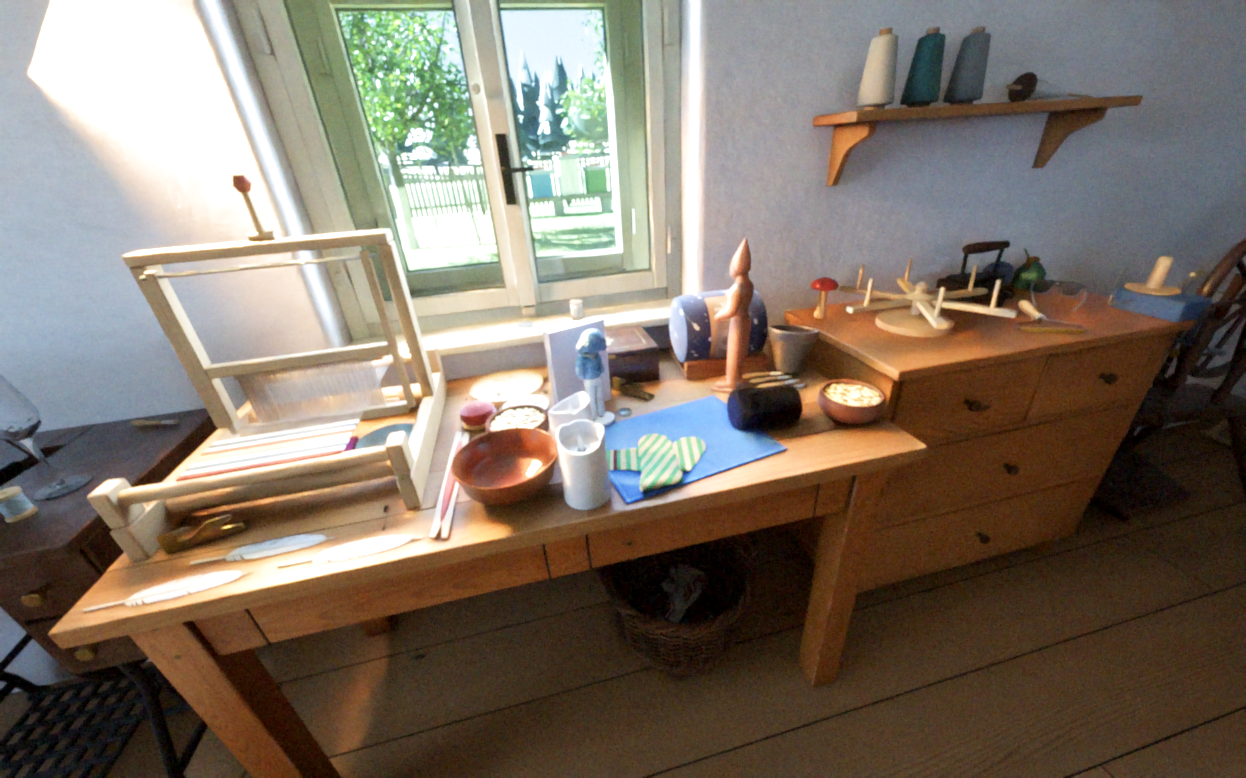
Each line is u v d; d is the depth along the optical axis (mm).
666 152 1178
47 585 738
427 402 952
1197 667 1171
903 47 1100
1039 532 1401
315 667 1307
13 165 829
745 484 757
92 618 597
